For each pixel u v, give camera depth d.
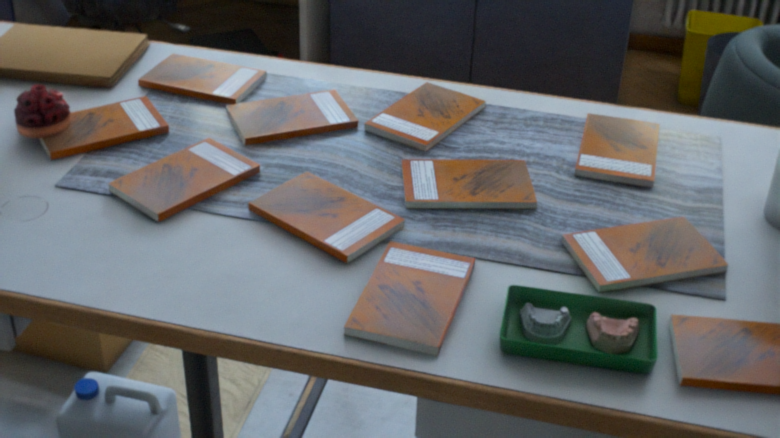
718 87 2.614
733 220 1.691
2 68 2.035
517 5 3.503
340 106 1.950
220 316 1.449
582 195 1.737
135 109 1.918
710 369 1.360
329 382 2.292
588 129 1.901
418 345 1.393
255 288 1.505
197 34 4.354
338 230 1.604
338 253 1.561
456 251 1.591
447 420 1.436
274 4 4.651
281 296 1.491
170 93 2.009
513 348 1.386
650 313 1.454
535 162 1.824
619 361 1.361
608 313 1.469
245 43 3.911
